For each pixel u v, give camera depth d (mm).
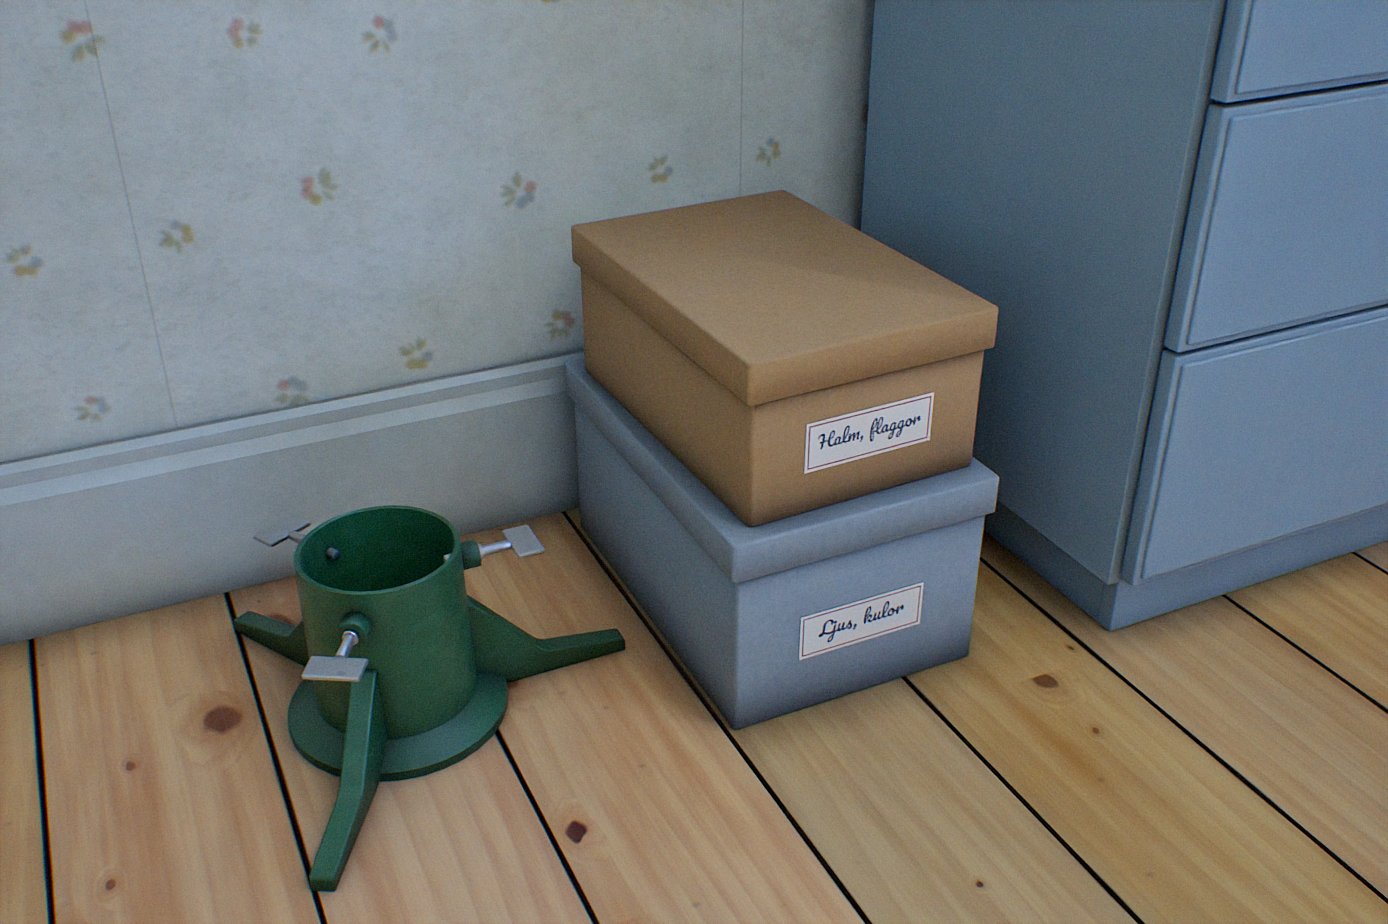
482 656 1066
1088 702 1068
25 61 964
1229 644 1133
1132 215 971
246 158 1060
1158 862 921
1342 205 973
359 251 1133
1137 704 1066
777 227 1129
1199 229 928
